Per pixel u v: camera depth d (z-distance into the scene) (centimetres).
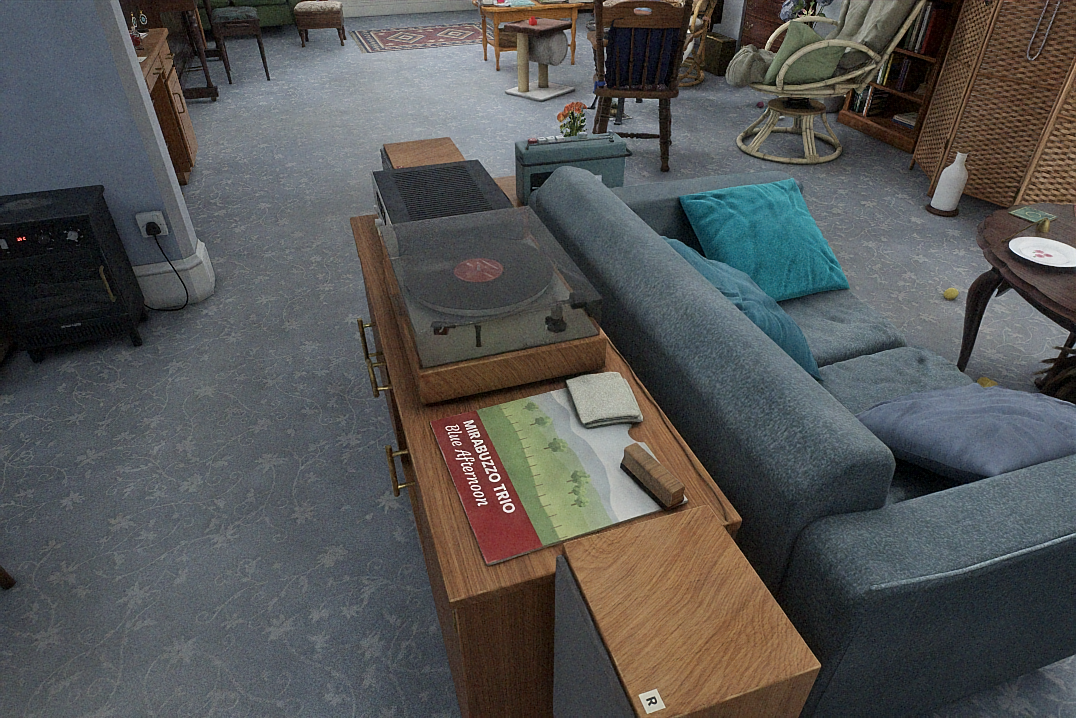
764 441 104.3
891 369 168.8
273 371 245.7
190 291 281.2
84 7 220.1
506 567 92.8
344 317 274.7
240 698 149.5
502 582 90.9
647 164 411.4
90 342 261.2
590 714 81.3
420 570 176.3
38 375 244.5
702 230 197.1
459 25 762.7
